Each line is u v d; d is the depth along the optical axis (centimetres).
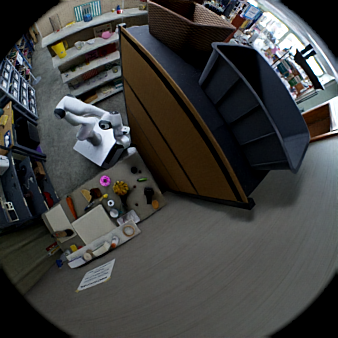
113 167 121.3
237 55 31.7
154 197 126.9
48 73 181.6
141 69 45.5
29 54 151.4
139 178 126.0
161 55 37.8
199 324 14.4
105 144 138.7
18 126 138.7
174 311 20.6
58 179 174.7
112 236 85.9
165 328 15.6
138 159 128.1
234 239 36.8
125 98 94.1
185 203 101.7
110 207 115.6
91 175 191.0
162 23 29.6
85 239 101.6
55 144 179.2
